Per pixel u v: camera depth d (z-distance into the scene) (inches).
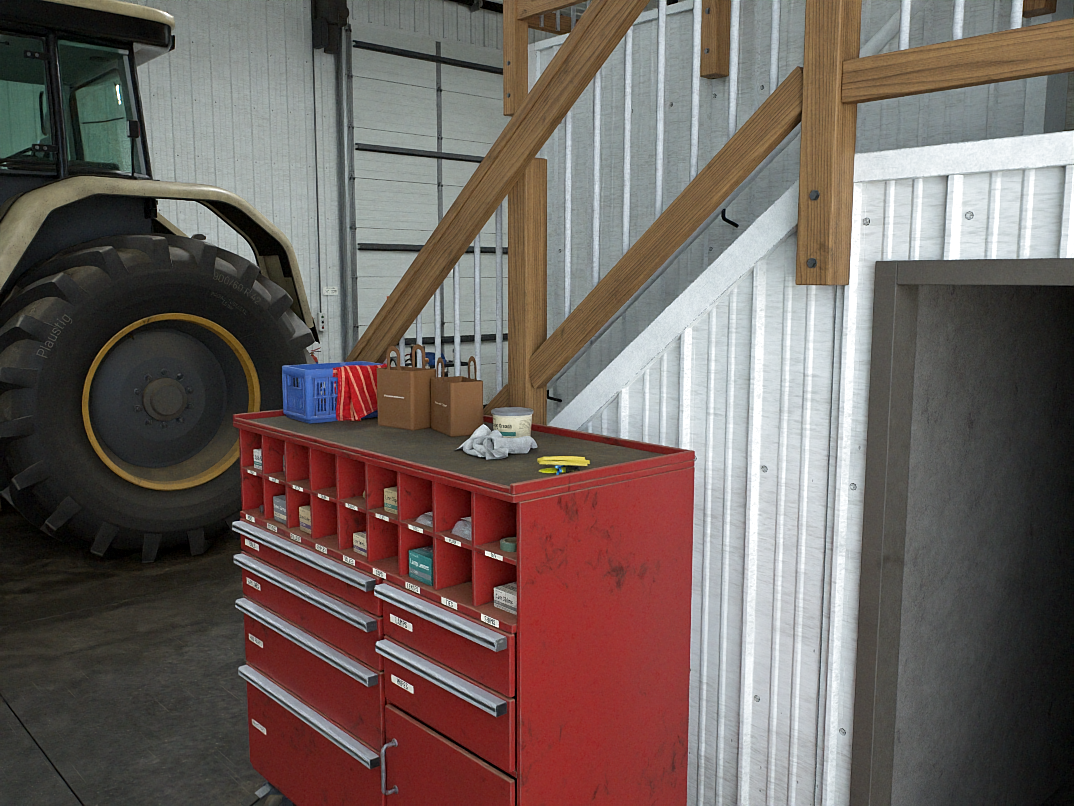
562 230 179.36
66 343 216.44
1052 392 118.26
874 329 83.79
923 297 93.43
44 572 232.97
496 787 84.55
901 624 97.28
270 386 252.42
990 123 118.79
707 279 96.95
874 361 84.06
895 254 82.68
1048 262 72.61
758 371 93.96
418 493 94.99
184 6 404.00
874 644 86.49
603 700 89.11
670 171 158.64
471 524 84.98
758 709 98.09
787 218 89.31
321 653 104.80
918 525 97.60
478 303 123.96
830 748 91.26
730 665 100.34
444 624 86.36
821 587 91.18
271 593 115.87
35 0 223.11
